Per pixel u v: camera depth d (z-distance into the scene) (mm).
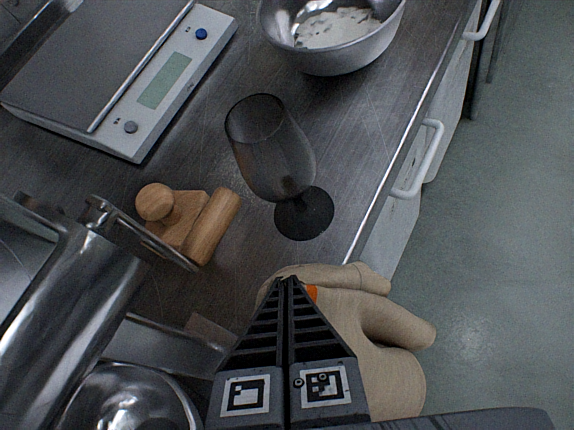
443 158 1344
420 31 488
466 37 783
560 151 1243
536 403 965
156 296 417
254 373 129
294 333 147
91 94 526
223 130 501
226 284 401
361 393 116
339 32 494
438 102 892
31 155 587
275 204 429
